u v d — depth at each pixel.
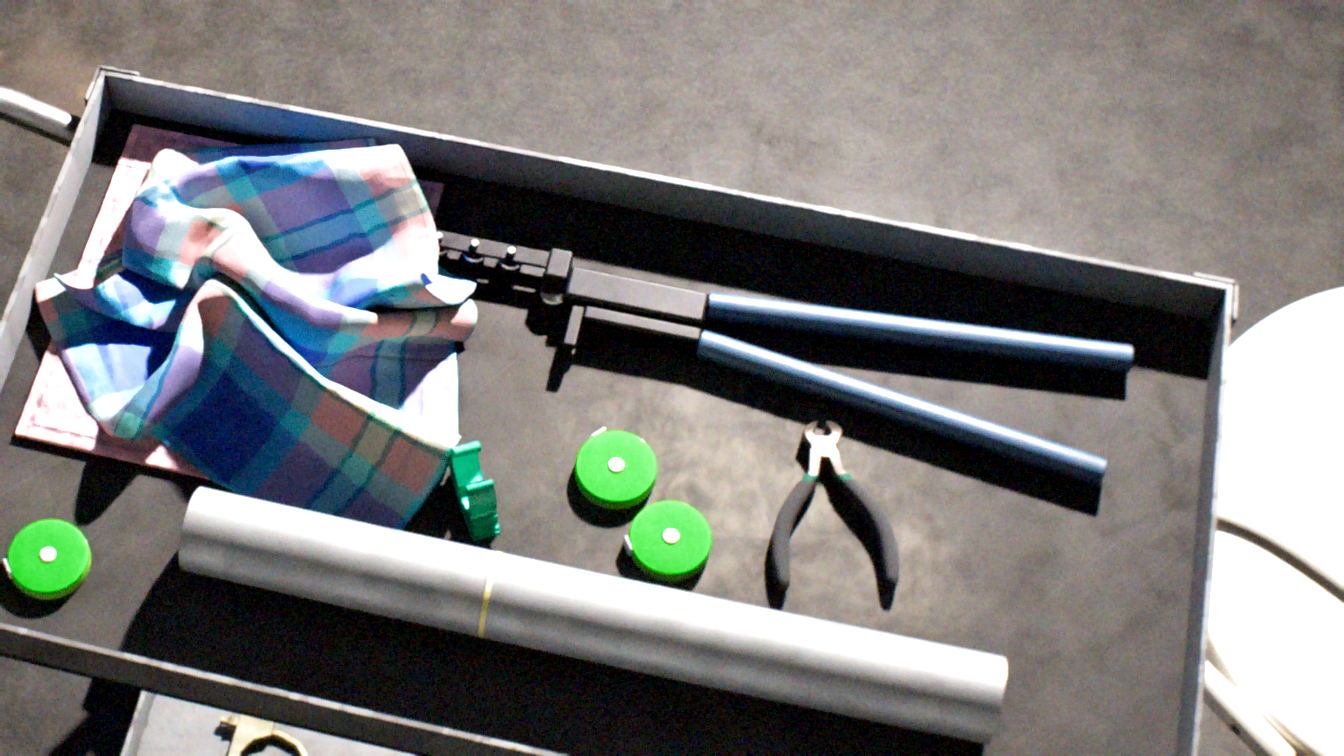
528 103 2.617
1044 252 1.466
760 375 1.458
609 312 1.478
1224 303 1.442
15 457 1.459
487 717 1.347
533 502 1.426
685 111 2.601
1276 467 1.804
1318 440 1.816
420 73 2.647
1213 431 1.399
